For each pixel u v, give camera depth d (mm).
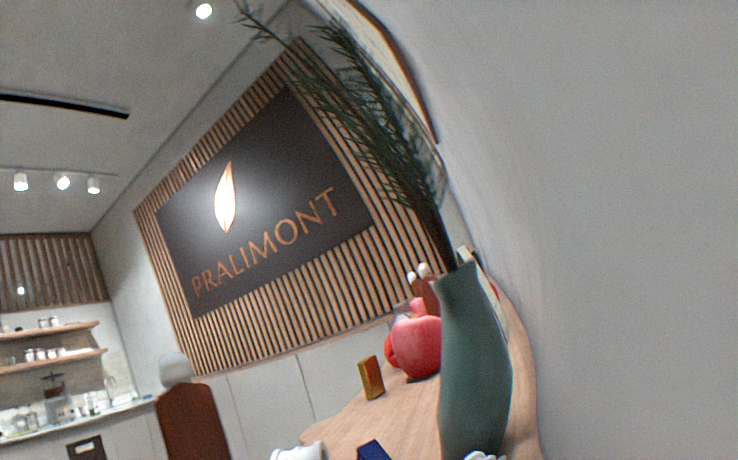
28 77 1925
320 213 1671
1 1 1395
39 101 2081
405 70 291
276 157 1885
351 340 1561
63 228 3961
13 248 4119
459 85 109
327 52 1421
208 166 2412
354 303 1545
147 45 1855
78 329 3494
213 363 2545
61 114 2301
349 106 147
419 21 99
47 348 3382
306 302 1833
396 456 174
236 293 2299
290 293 1916
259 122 1950
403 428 211
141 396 3496
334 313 1663
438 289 119
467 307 98
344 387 1591
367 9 233
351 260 1534
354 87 1341
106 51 1855
